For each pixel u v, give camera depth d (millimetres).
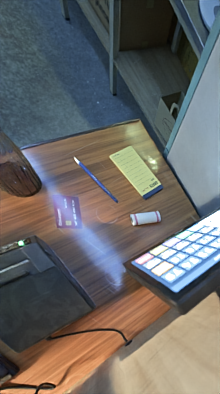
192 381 244
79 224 506
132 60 1195
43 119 1167
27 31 1142
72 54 1248
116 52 1120
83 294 436
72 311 399
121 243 556
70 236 497
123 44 1137
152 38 1206
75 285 422
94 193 526
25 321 361
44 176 475
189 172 594
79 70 1265
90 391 394
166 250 401
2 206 437
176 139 548
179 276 302
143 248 585
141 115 1451
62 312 390
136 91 1201
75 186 505
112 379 386
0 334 344
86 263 513
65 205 493
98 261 526
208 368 249
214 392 208
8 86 1095
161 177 618
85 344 507
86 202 516
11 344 353
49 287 376
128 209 567
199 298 287
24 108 1126
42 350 464
